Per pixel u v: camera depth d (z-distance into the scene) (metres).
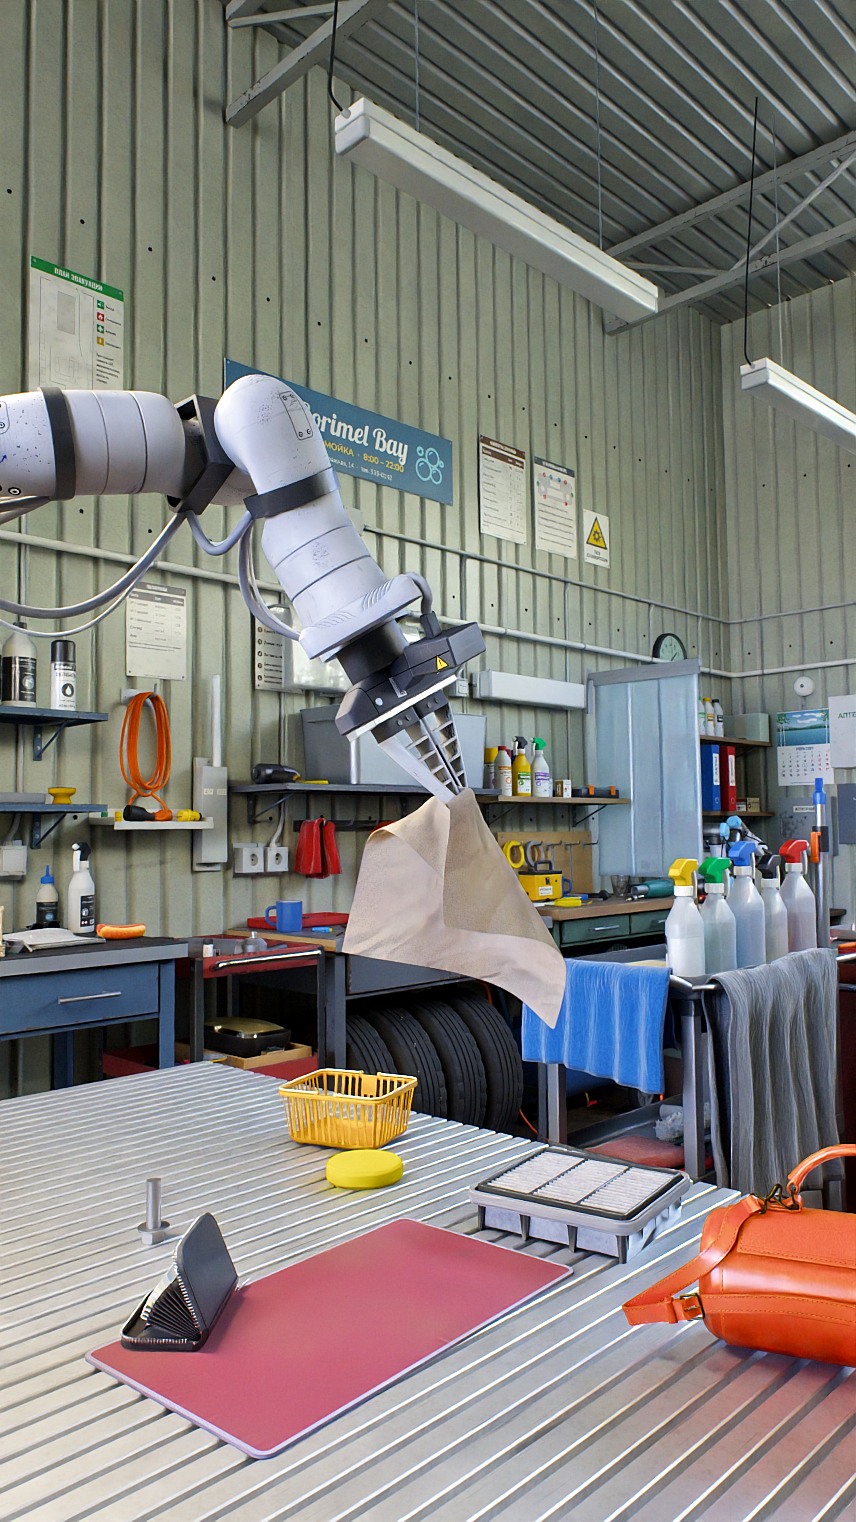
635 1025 1.886
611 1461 0.747
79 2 3.209
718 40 3.811
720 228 4.975
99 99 3.253
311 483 0.759
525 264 4.707
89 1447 0.776
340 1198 1.291
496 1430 0.788
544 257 3.044
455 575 4.269
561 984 0.795
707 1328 0.906
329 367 3.864
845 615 5.381
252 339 3.621
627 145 4.394
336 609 0.764
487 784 4.215
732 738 5.304
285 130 3.761
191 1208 1.264
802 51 3.846
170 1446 0.772
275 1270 1.073
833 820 5.329
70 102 3.172
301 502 0.757
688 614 5.536
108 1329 0.956
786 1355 0.884
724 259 5.247
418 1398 0.839
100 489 0.726
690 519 5.600
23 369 3.033
